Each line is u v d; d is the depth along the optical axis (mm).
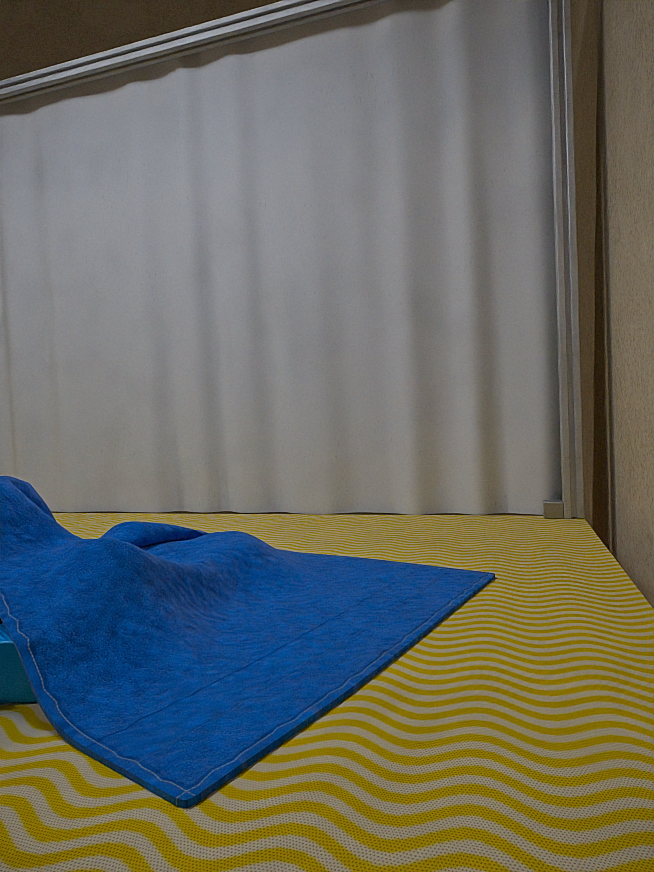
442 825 247
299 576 620
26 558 464
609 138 871
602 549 711
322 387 1068
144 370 1185
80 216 1213
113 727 333
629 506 820
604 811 251
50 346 1259
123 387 1208
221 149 1106
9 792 284
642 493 744
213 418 1155
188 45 1073
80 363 1236
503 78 958
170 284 1169
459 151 977
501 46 956
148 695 369
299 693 364
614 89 826
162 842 245
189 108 1122
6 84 1197
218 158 1111
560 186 892
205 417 1151
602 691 357
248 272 1103
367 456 1063
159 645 414
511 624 475
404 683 379
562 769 281
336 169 1045
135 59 1106
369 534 868
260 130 1087
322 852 235
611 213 874
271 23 1024
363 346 1051
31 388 1277
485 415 987
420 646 439
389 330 1031
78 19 1687
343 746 310
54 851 242
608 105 870
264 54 1074
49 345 1261
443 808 257
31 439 1281
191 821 257
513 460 986
